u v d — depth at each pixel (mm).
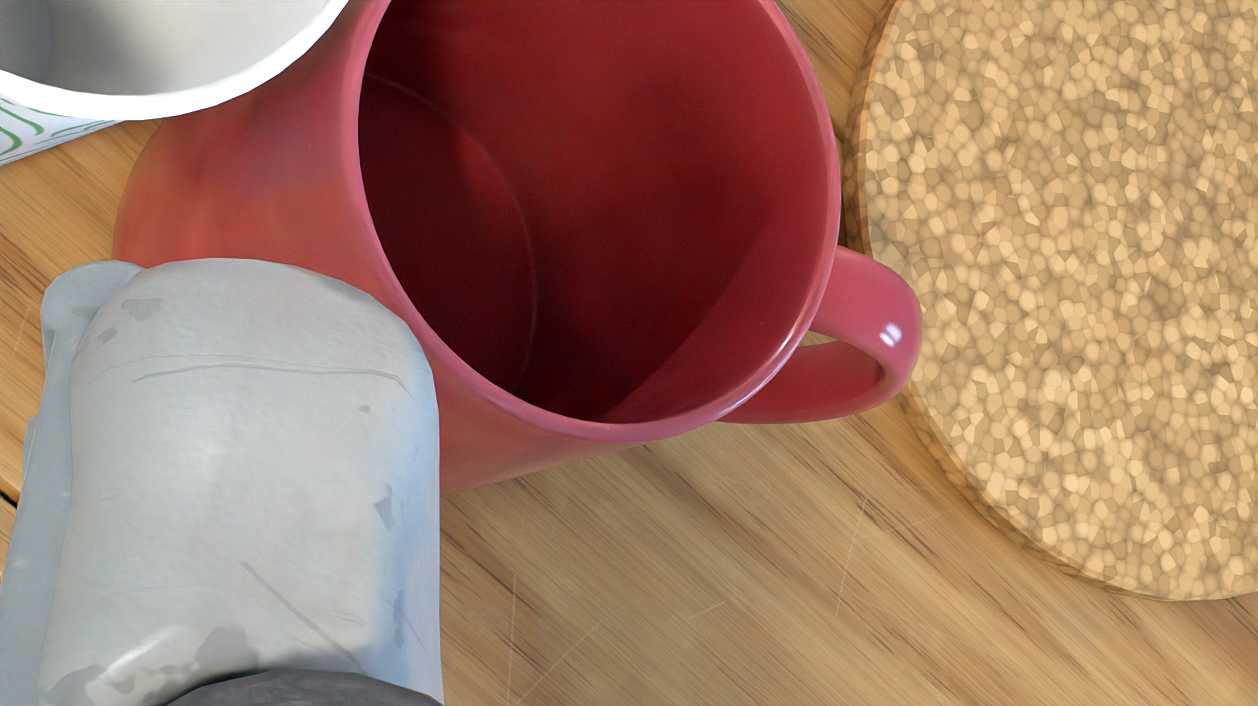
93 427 80
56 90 313
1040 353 515
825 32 510
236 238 379
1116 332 525
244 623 75
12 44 420
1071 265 522
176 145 411
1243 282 545
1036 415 512
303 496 80
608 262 442
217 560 76
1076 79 531
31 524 78
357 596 77
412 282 451
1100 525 515
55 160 426
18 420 416
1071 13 534
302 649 75
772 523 485
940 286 505
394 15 421
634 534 469
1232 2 557
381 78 456
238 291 86
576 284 451
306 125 357
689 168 417
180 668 73
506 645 453
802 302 380
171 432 80
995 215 515
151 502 78
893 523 499
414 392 84
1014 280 514
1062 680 513
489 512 455
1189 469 529
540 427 354
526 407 352
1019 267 516
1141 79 540
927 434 501
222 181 384
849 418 498
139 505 78
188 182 398
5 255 420
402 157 454
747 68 395
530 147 452
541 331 460
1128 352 526
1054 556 510
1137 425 524
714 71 402
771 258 395
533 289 464
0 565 411
